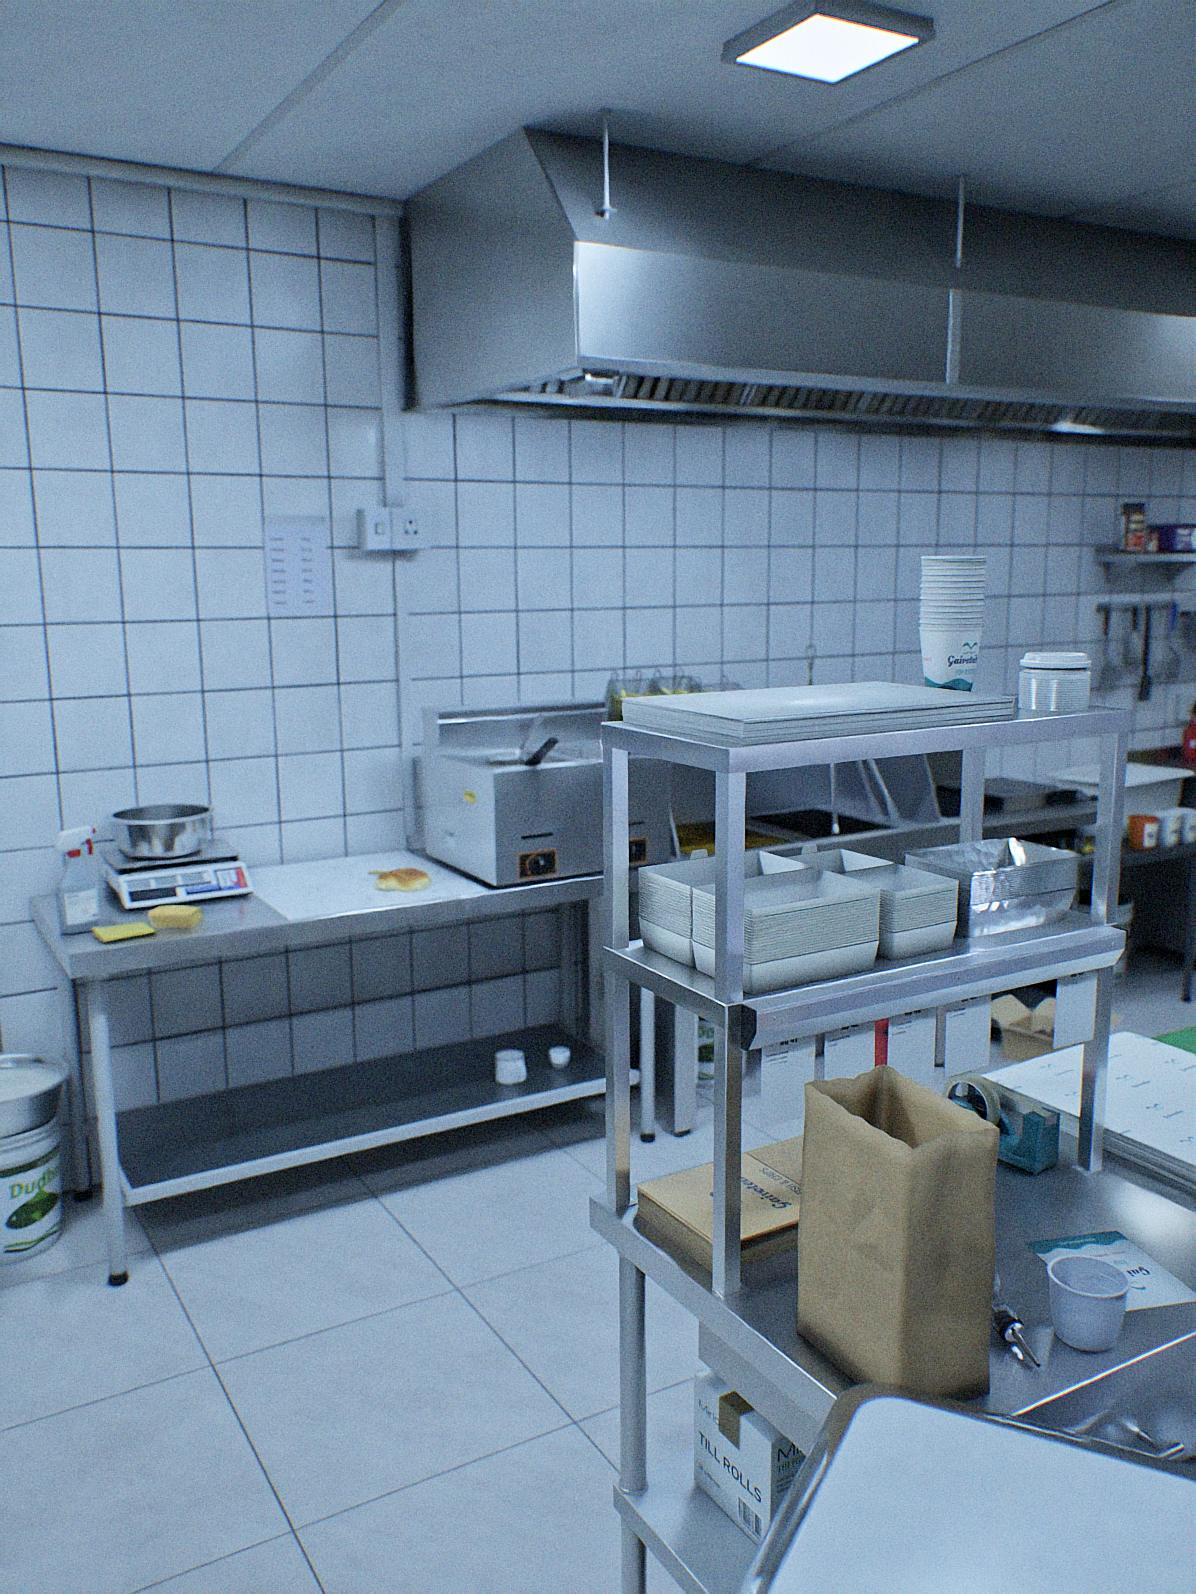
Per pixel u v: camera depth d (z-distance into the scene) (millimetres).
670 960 1703
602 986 4511
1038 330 3804
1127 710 1805
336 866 3947
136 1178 3411
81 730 3655
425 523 3985
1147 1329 1534
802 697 1721
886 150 3421
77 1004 3764
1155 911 5780
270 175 3596
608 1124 1809
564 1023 4506
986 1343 1409
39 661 3575
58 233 3446
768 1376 1516
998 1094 2166
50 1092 3425
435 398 3781
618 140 3316
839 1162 1426
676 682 4558
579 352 3087
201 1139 3636
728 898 1511
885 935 1693
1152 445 5645
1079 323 3881
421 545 3989
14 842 3613
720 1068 1556
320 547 3911
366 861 4010
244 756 3894
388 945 4218
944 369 3650
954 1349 1388
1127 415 5287
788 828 4906
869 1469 1150
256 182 3628
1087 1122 1914
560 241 3091
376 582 4016
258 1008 4033
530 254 3221
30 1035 3711
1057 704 1803
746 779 4788
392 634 4066
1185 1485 1131
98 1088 3234
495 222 3360
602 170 3236
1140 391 4053
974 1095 2020
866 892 1627
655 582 4514
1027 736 1714
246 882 3618
